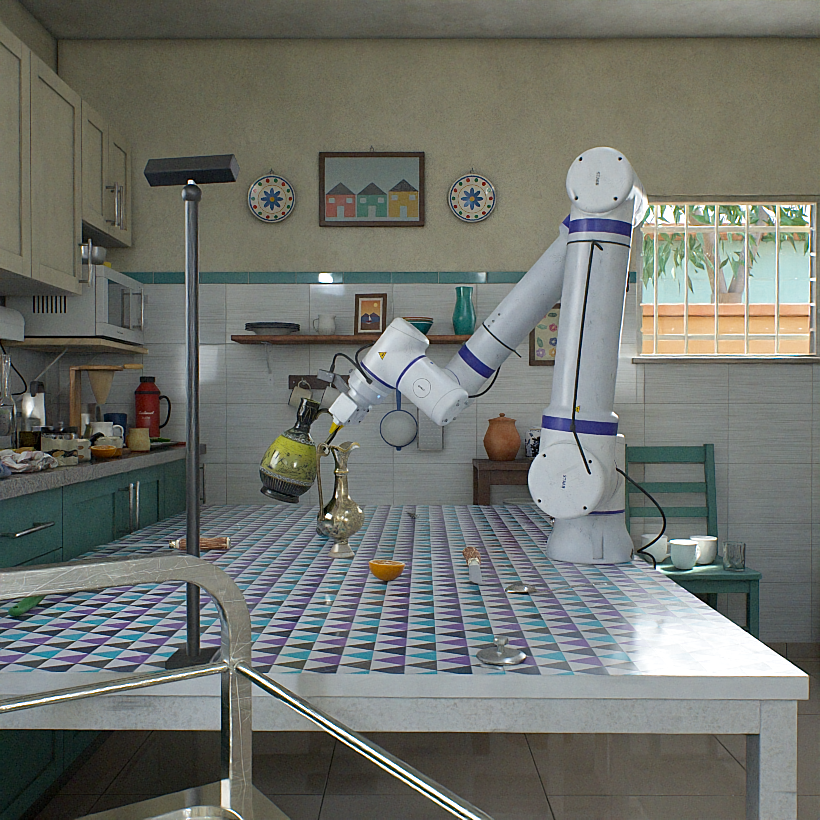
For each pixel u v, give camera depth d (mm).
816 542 3556
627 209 1716
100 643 1242
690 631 1307
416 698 1110
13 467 1979
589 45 3545
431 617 1395
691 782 2378
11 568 760
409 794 2306
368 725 1112
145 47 3553
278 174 3557
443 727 1110
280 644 1237
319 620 1375
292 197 3541
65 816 2182
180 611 1436
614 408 3554
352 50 3549
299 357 3558
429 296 3553
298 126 3554
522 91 3548
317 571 1785
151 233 3562
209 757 2549
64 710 1119
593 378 1721
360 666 1131
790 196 3585
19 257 2511
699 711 1103
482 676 1098
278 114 3554
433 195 3555
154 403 3448
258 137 3555
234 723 864
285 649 1211
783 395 3550
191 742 2664
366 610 1443
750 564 3559
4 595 743
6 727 1121
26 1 3218
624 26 3433
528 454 3447
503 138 3551
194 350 1133
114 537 2577
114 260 3564
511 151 3551
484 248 3556
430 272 3551
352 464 3562
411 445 3560
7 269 2436
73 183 2930
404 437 3483
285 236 3559
